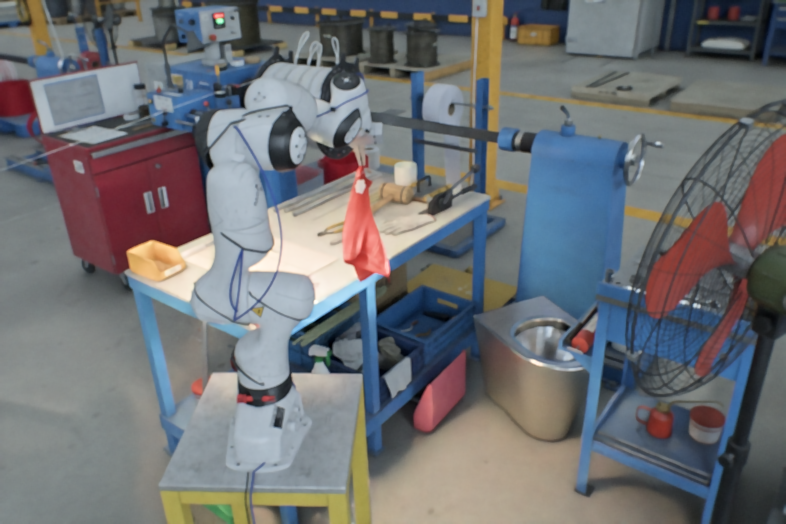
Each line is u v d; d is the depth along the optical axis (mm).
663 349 1946
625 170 2580
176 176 3833
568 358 2568
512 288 3468
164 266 2205
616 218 2787
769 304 1269
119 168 3535
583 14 9965
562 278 2935
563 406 2450
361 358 2643
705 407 2279
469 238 4179
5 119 7031
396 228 2453
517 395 2562
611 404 2400
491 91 4417
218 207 1213
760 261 1268
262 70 3645
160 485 1366
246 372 1405
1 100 7067
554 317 2624
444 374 2606
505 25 11901
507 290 3450
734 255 1331
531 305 2711
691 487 2060
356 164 4416
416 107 4137
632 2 9485
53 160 3642
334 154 3548
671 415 2253
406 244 2356
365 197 1953
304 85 3456
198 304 1336
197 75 3757
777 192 1230
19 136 6911
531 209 2915
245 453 1400
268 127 1215
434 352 2762
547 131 2828
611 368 2872
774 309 1272
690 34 9689
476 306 2950
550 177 2809
